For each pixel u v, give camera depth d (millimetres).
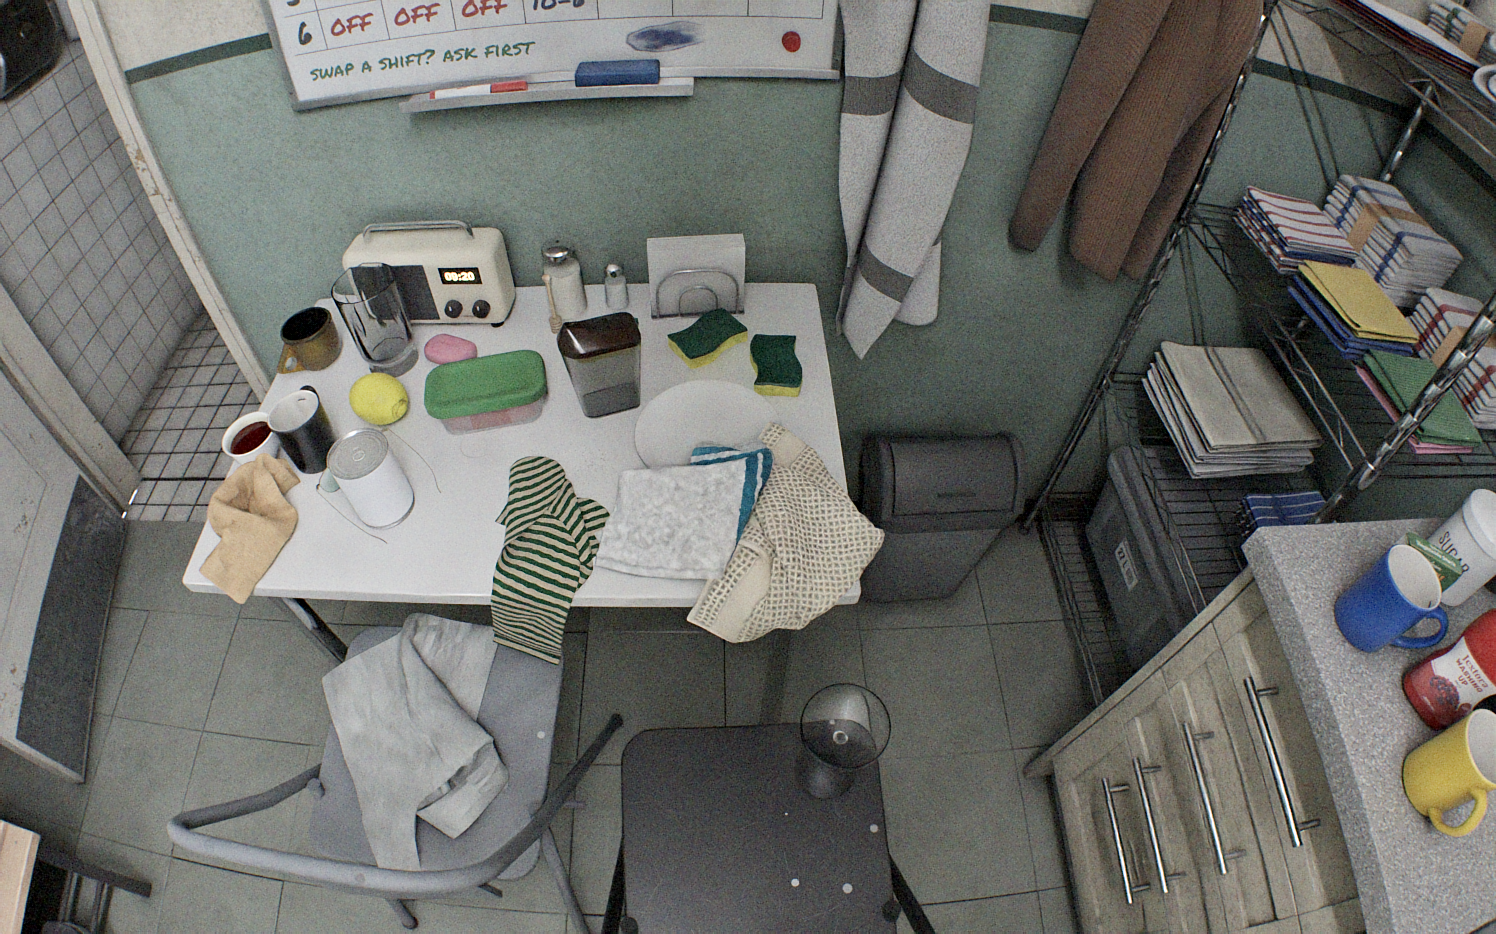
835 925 847
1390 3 730
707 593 841
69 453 1525
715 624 861
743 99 961
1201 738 799
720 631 864
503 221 1105
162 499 1794
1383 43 566
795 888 878
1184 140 883
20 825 1162
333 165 996
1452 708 502
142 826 1228
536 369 980
